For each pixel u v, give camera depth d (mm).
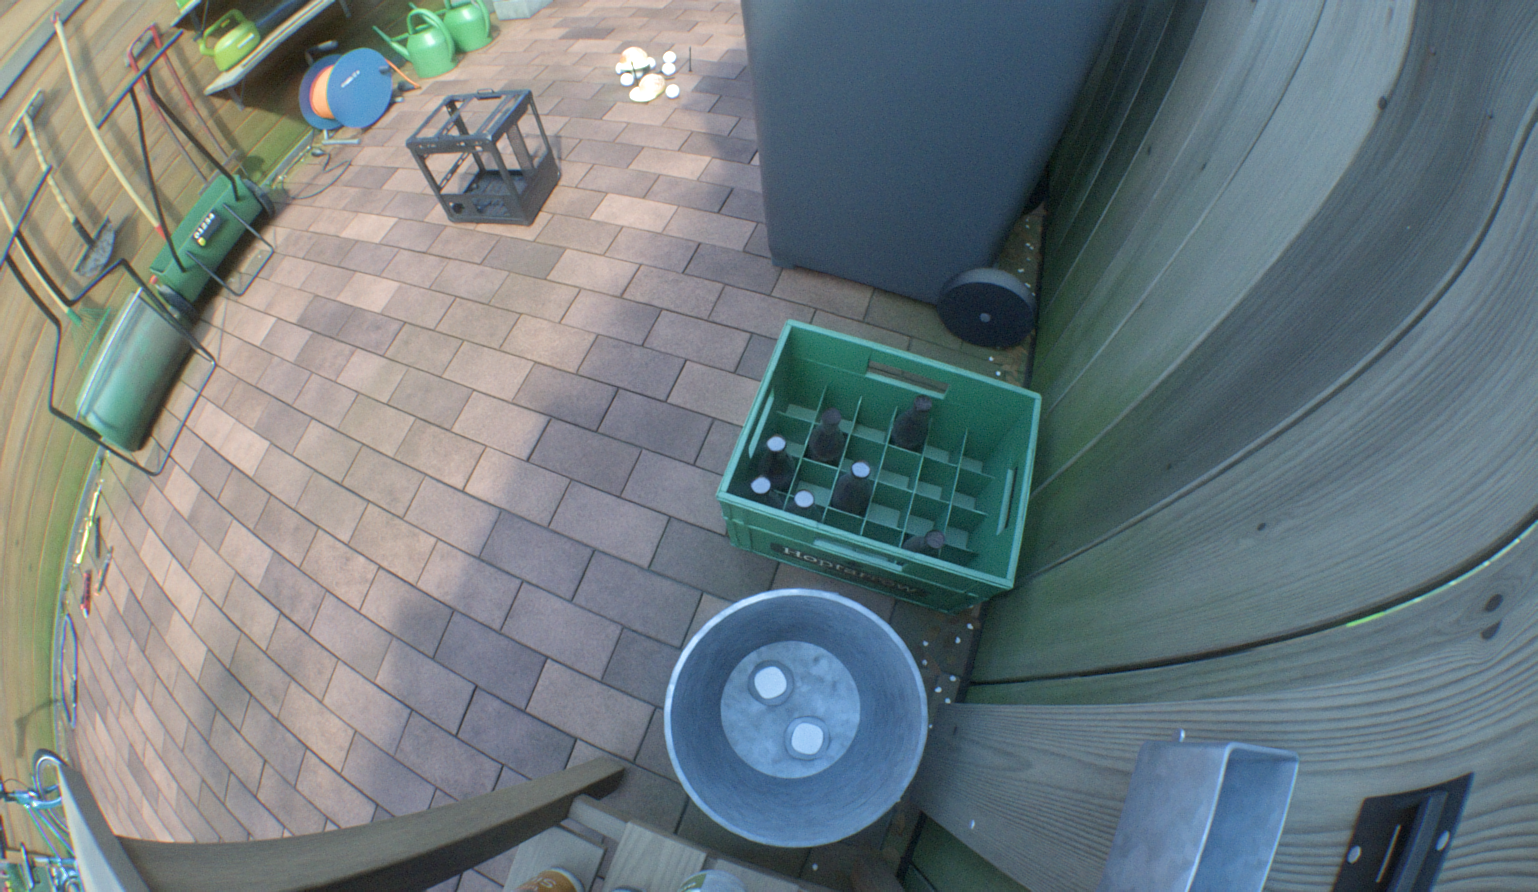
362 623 915
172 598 916
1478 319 102
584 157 1422
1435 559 131
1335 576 212
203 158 1194
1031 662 627
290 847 198
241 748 787
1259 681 250
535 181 1267
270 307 1273
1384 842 76
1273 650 248
